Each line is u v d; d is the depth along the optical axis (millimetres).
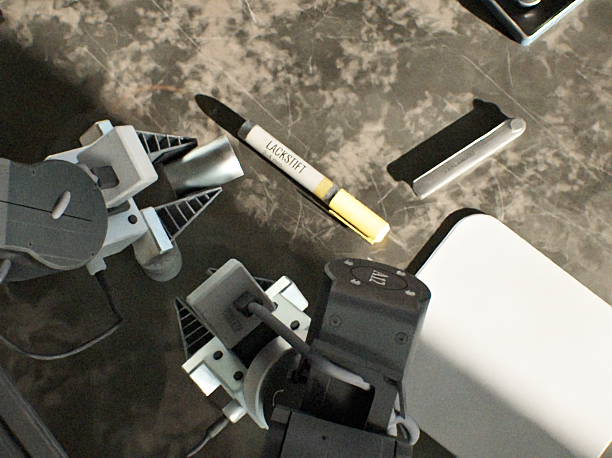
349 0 924
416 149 899
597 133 905
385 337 589
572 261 883
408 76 911
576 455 850
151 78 906
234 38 915
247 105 903
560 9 923
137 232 730
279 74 909
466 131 903
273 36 916
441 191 892
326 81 909
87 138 761
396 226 886
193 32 915
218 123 900
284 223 884
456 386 858
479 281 875
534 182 896
